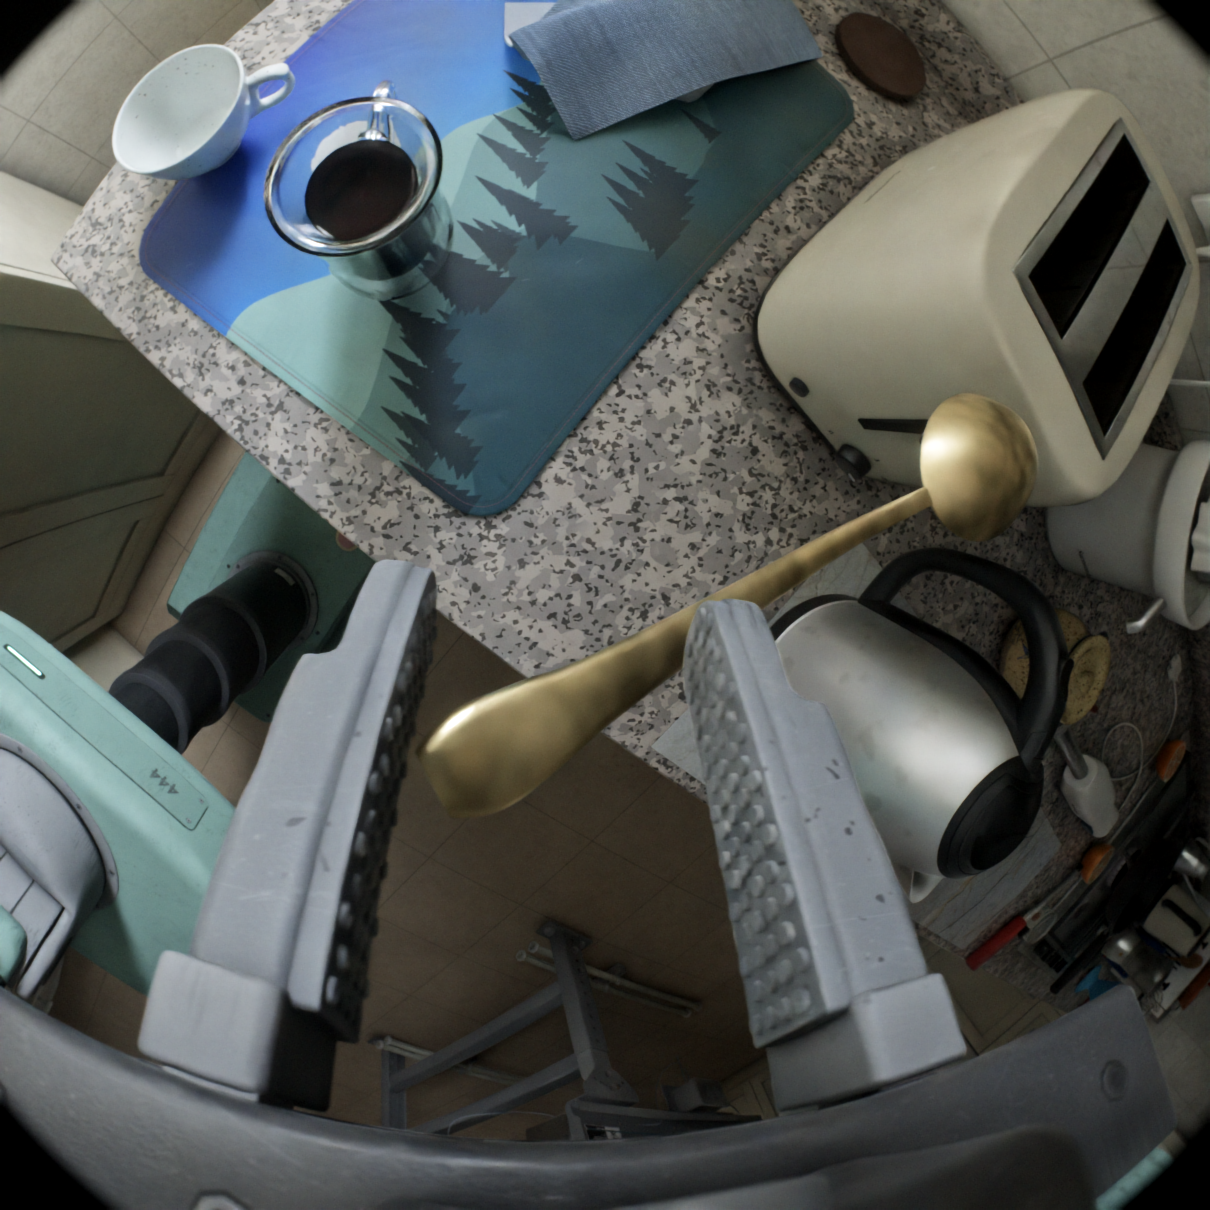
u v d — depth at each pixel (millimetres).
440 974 1600
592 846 1537
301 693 64
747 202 311
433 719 1333
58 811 263
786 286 293
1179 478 278
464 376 313
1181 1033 1039
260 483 980
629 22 231
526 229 294
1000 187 157
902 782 250
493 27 243
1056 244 212
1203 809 781
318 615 974
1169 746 616
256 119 231
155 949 330
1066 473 195
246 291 268
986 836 230
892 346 218
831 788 69
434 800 1398
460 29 239
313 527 928
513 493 339
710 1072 2152
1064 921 724
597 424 339
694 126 289
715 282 326
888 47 275
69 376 459
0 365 325
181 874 315
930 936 599
